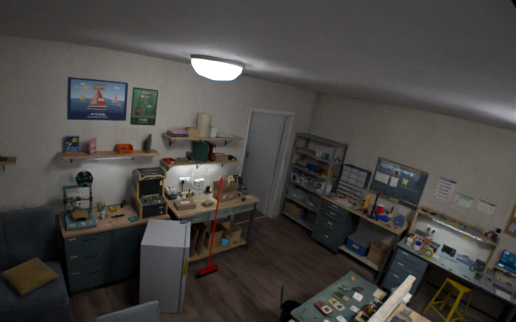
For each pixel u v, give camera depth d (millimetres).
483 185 3101
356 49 749
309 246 4454
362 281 2543
